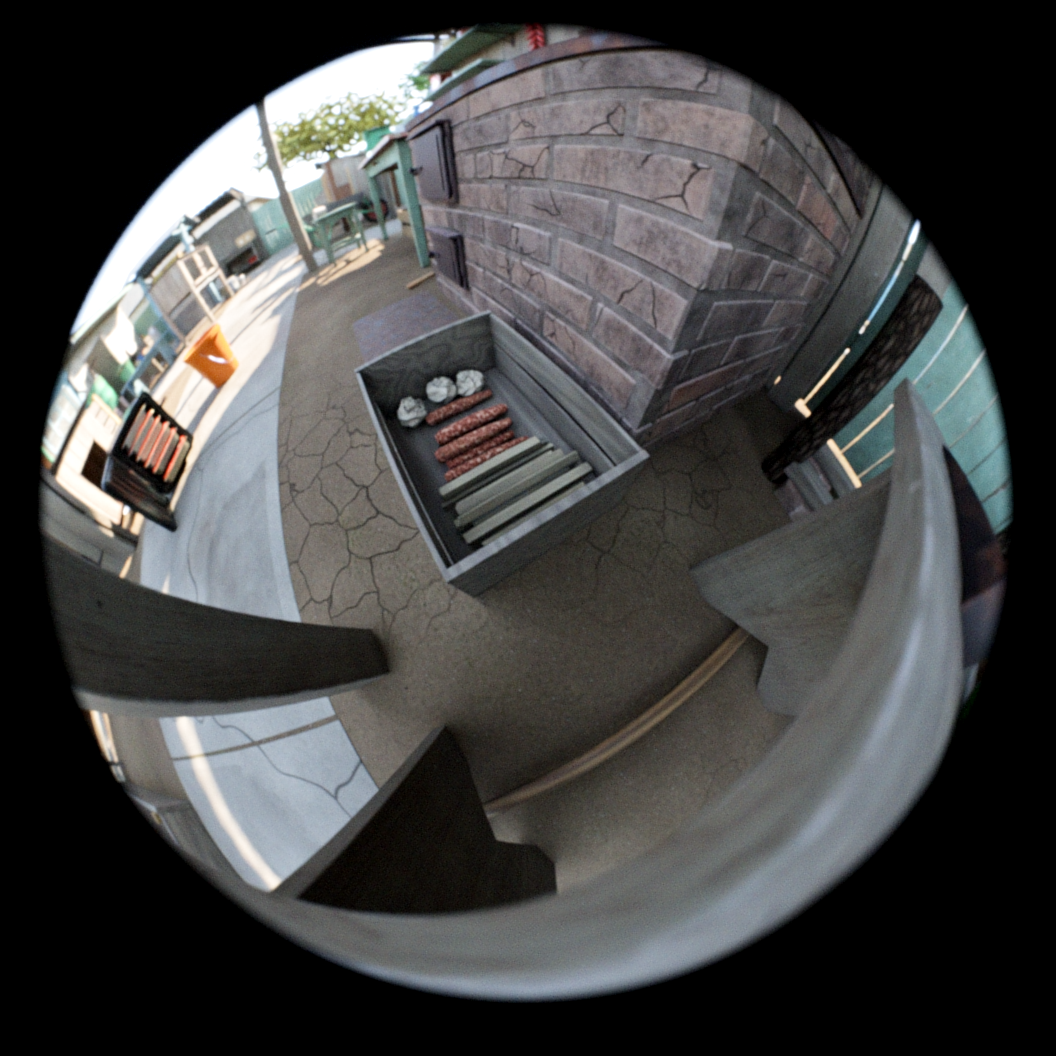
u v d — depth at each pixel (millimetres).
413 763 245
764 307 278
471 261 569
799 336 470
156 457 462
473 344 583
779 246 160
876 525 130
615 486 399
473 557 325
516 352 537
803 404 654
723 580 388
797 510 487
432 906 70
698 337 281
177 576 454
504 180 282
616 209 203
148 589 79
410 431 602
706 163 86
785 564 260
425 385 605
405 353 505
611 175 165
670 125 67
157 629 75
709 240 152
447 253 592
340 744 350
